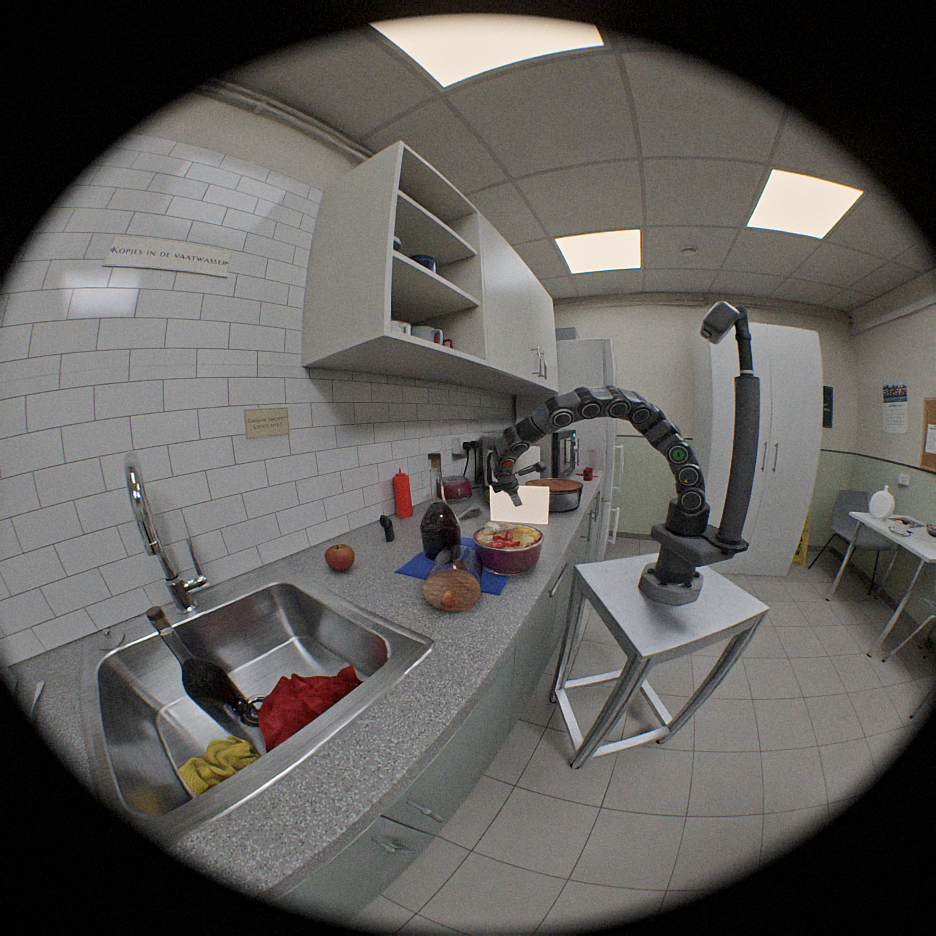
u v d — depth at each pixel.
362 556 0.669
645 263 1.437
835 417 1.317
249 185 0.296
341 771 0.151
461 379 1.133
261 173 0.296
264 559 0.588
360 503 0.871
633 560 0.761
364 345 0.537
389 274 0.458
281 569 0.572
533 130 0.447
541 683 1.041
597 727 0.507
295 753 0.158
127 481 0.204
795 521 1.328
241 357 0.488
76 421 0.195
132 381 0.285
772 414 1.307
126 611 0.268
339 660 0.480
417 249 0.697
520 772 0.591
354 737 0.199
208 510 0.465
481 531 0.629
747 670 0.794
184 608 0.345
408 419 1.036
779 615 1.062
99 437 0.244
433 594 0.448
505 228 1.217
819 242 0.478
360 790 0.133
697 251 1.104
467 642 0.377
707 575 0.613
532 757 0.654
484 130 0.459
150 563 0.338
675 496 2.280
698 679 0.858
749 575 1.570
